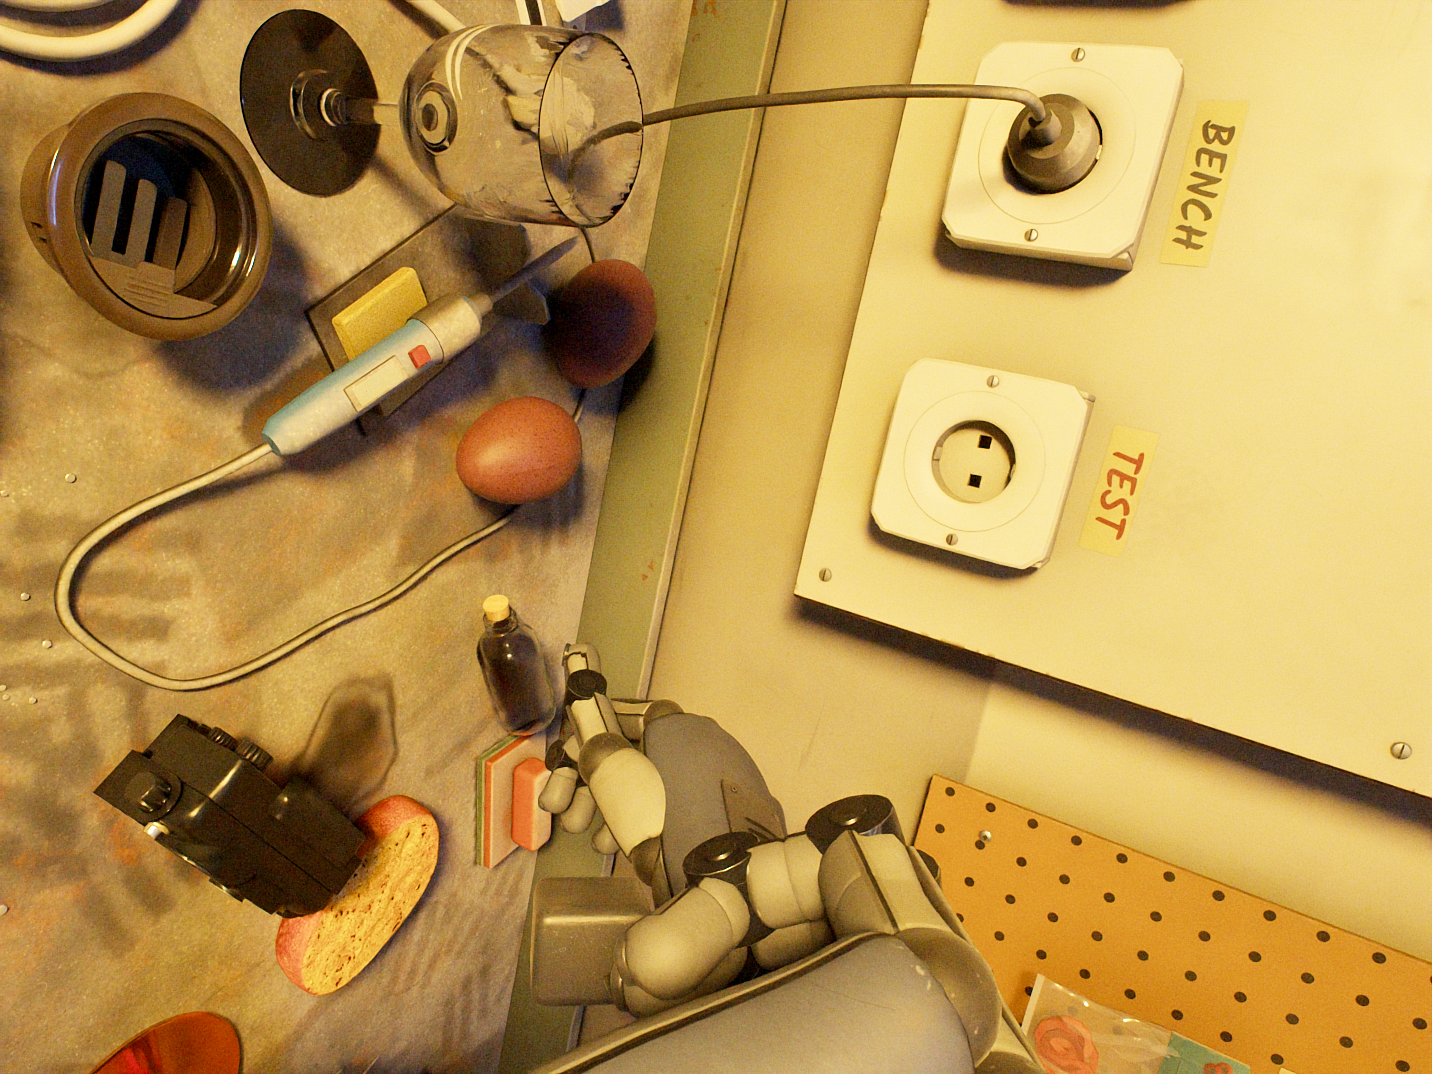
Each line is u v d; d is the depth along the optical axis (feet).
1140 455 1.464
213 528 1.351
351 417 1.388
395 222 1.486
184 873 1.470
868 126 1.973
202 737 1.321
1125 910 1.802
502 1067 2.529
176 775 1.282
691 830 1.068
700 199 2.038
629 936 0.438
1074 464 1.473
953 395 1.458
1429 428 1.297
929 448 1.482
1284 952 1.684
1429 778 1.332
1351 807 1.685
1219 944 1.732
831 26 1.990
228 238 1.159
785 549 2.144
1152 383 1.448
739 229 2.047
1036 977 1.890
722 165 2.008
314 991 1.683
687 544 2.259
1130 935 1.801
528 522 2.001
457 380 1.701
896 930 0.359
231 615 1.417
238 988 1.635
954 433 1.519
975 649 1.608
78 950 1.345
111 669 1.274
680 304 2.083
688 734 1.186
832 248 2.031
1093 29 1.443
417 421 1.642
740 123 1.981
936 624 1.635
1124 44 1.425
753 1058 0.298
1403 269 1.294
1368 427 1.328
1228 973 1.729
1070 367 1.500
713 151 2.014
